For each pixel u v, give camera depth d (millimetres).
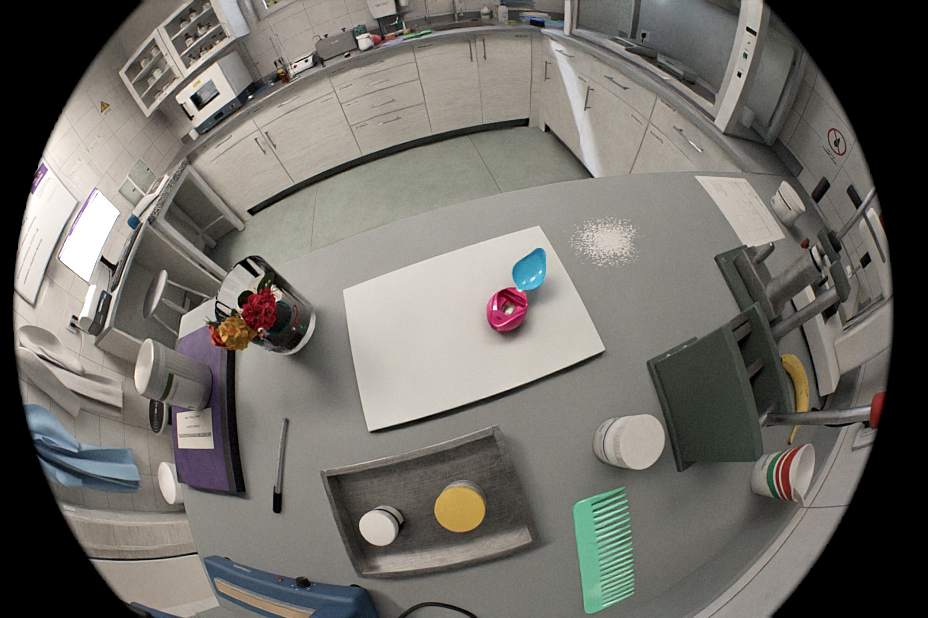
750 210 369
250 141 1352
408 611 197
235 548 239
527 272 336
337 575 231
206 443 298
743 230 351
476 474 278
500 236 386
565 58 1113
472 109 1691
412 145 1946
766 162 448
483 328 336
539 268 330
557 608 185
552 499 255
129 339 709
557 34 998
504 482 271
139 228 803
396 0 1096
